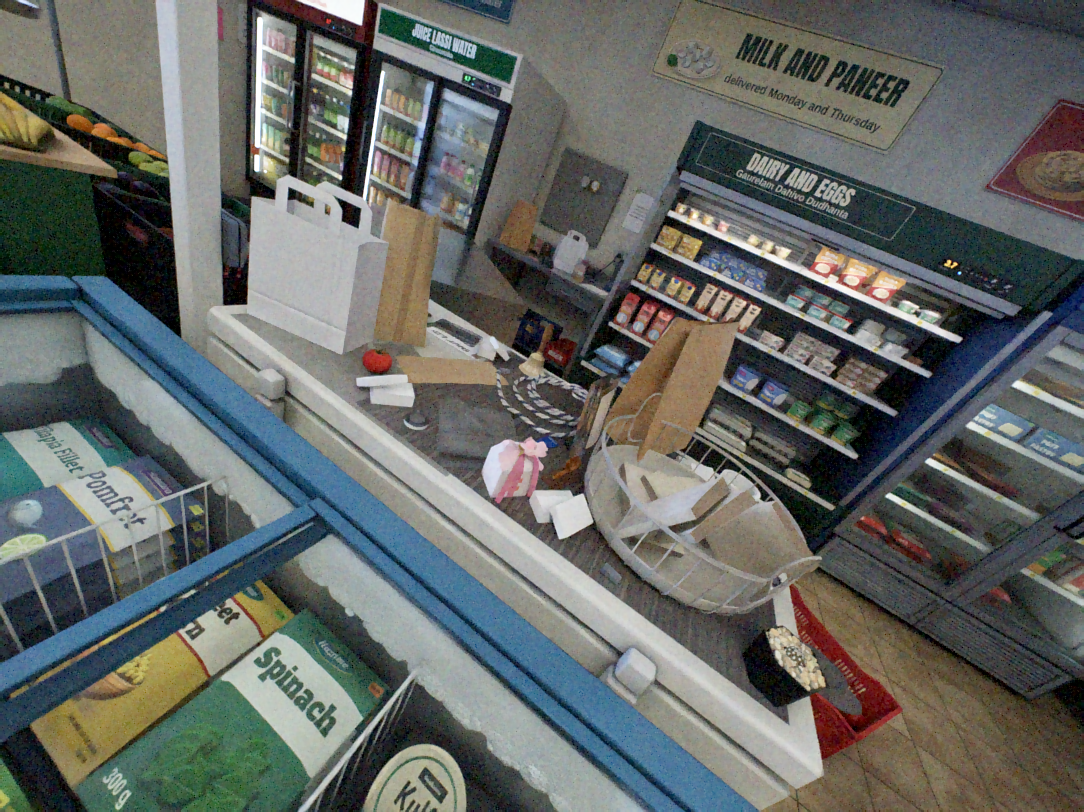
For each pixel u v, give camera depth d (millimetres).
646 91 2792
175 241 789
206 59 655
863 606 2317
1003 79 2070
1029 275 1729
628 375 2718
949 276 1844
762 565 611
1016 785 1645
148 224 929
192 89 660
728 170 2102
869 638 2085
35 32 2476
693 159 2158
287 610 634
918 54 2176
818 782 1325
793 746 477
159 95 3064
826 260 2220
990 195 2209
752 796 516
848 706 1462
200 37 636
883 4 2180
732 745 516
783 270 2594
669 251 2516
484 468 655
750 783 511
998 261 1759
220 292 864
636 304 2671
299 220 701
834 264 2217
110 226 995
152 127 3123
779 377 2683
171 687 499
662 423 857
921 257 1866
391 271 839
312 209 793
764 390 2487
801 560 498
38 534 535
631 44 2751
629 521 617
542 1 2918
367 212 777
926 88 2194
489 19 3120
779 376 2805
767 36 2422
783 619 660
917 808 1386
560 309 3573
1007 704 2075
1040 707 2166
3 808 365
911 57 2185
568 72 2979
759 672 514
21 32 2436
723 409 2753
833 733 1354
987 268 1780
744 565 644
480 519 596
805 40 2353
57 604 557
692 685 507
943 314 2309
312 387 696
